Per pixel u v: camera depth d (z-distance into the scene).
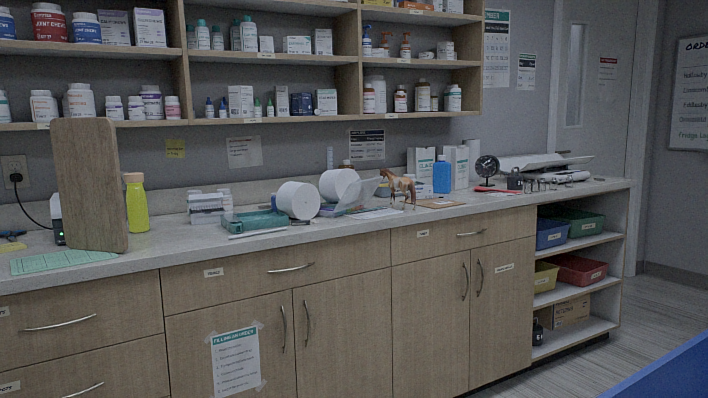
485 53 2.725
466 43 2.498
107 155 1.349
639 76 3.545
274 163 2.177
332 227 1.660
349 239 1.715
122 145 1.856
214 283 1.487
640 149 3.615
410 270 1.878
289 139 2.198
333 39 2.232
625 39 3.479
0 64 1.634
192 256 1.429
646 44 3.483
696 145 3.453
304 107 2.024
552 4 2.944
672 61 3.539
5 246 1.488
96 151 1.359
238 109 1.886
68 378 1.320
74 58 1.734
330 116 2.044
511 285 2.192
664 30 3.562
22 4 1.642
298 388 1.693
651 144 3.699
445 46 2.429
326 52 2.112
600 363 2.532
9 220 1.691
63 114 1.740
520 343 2.280
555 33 2.970
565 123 3.271
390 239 1.814
